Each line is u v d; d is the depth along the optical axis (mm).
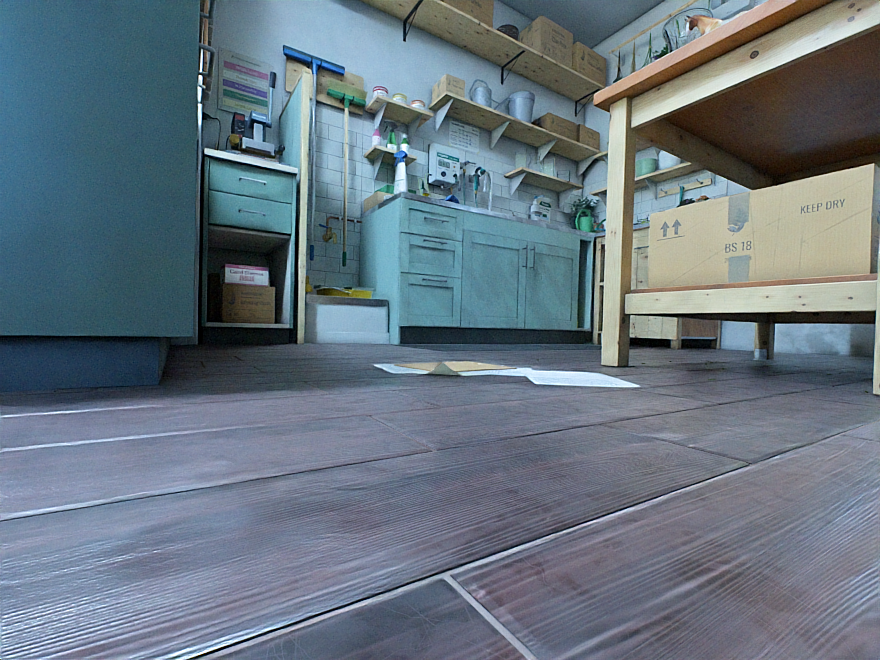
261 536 223
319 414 525
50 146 620
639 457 382
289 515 248
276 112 2654
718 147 1615
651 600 179
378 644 150
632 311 1279
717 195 3163
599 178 4063
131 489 280
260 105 2597
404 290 2456
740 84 1051
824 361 1938
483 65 3520
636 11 3663
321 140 2803
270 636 156
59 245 628
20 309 607
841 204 930
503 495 287
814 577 200
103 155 653
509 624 164
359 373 971
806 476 343
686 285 1211
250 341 2077
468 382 866
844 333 2552
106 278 659
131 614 162
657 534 238
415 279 2494
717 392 818
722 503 284
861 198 903
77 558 198
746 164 1744
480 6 3133
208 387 711
